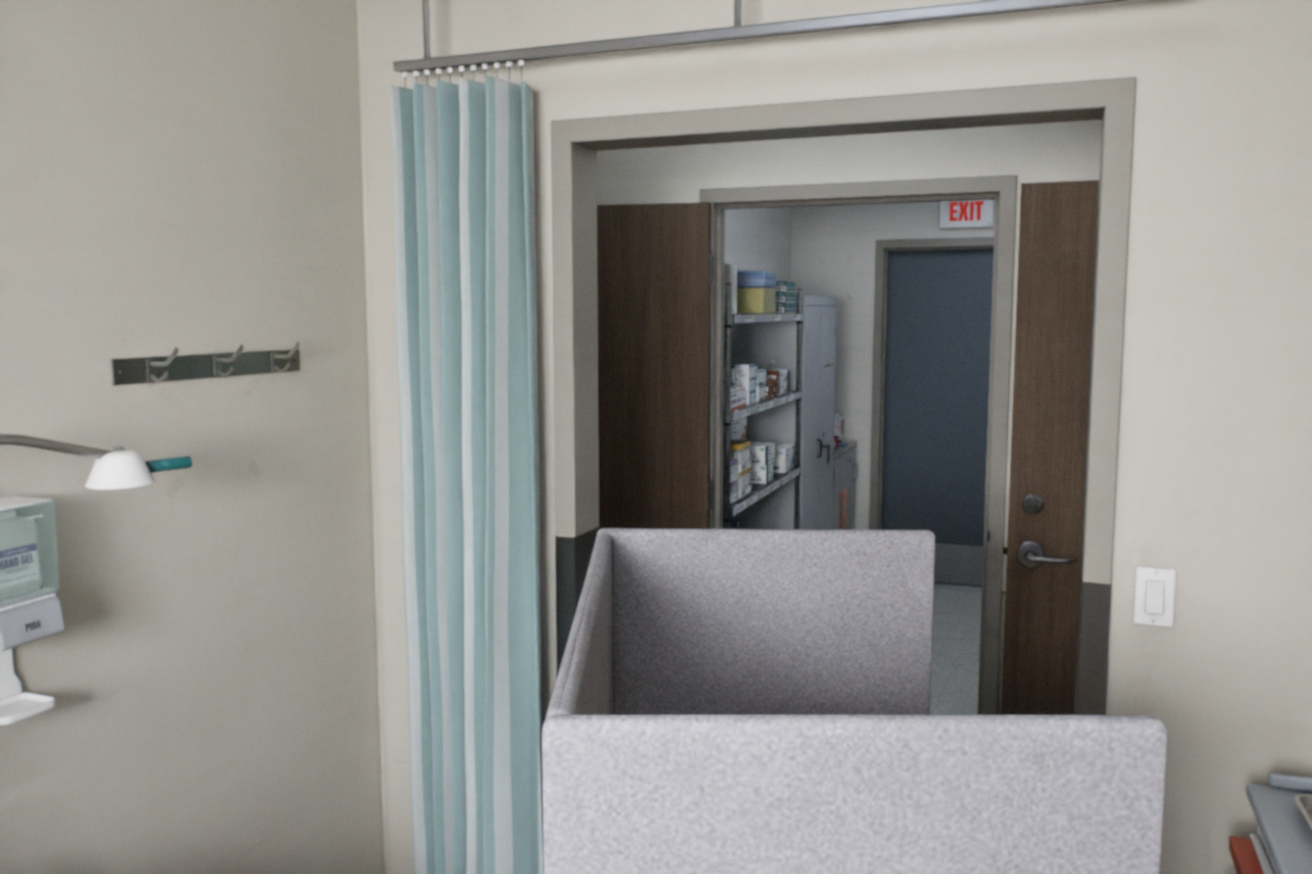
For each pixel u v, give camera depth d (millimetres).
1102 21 1957
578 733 1076
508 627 2397
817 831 1084
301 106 2370
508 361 2335
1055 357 3137
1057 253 3105
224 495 2196
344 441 2561
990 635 3526
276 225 2309
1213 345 1946
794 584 1995
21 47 1731
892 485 6702
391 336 2608
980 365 6427
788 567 1991
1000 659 3533
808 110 2161
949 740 1073
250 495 2267
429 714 2510
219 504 2184
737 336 5276
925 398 6569
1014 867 1087
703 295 3707
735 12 2069
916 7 1936
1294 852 1599
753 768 1077
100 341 1896
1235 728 2000
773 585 1996
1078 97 1974
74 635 1870
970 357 6443
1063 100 1984
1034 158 3331
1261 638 1968
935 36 2067
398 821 2760
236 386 2216
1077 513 3160
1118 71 1956
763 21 2188
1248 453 1943
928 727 1074
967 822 1082
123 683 1974
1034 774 1076
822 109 2150
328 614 2530
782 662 2012
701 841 1086
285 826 2415
